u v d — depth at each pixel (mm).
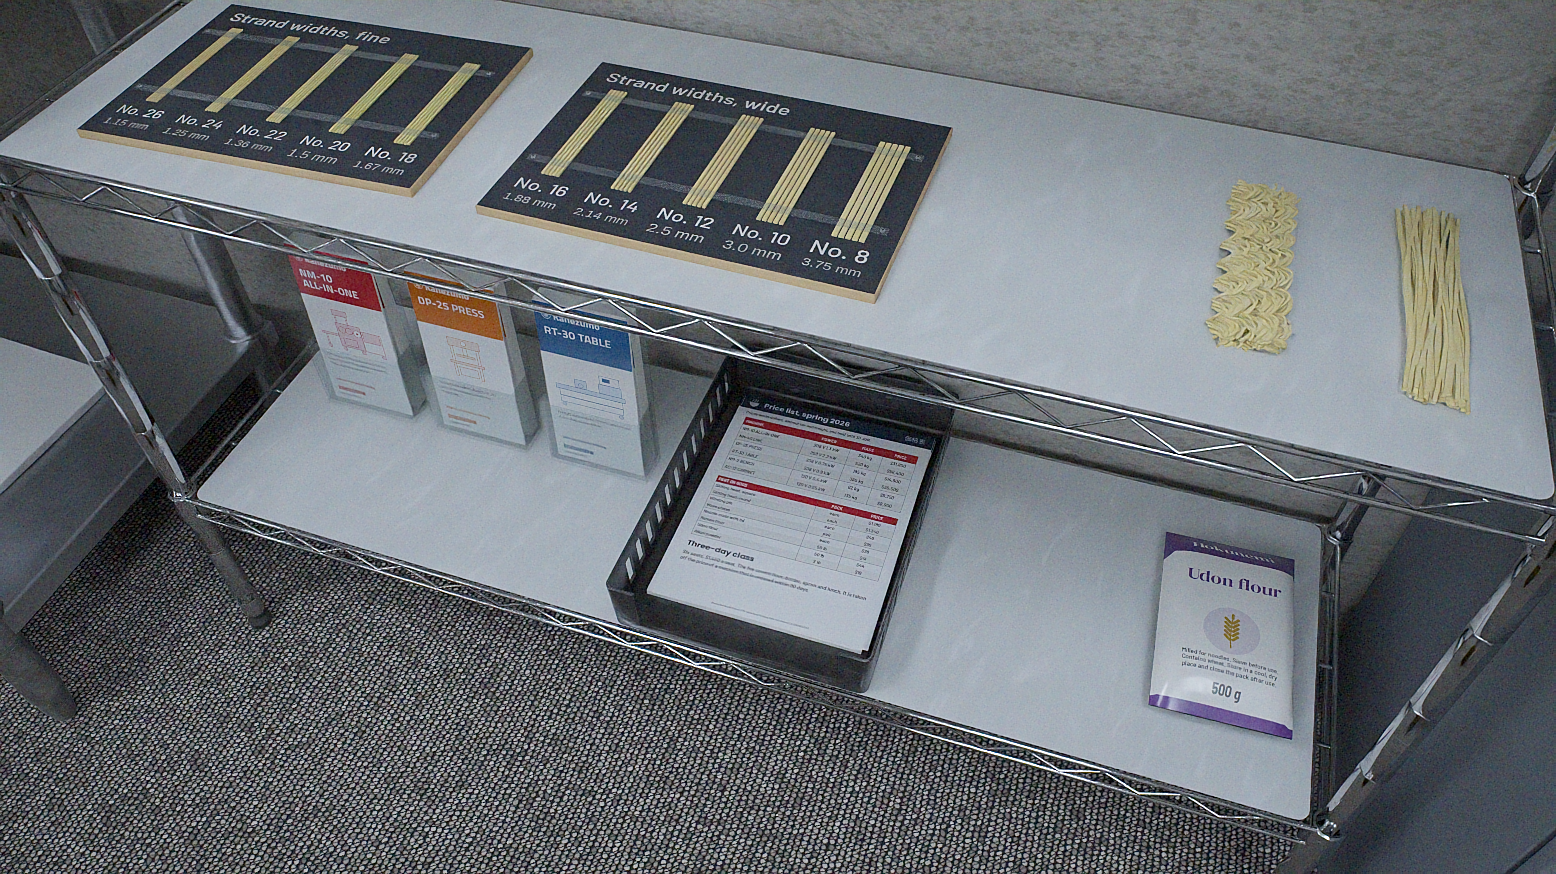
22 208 948
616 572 1081
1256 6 872
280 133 898
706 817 1244
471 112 915
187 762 1287
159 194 860
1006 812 1245
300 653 1381
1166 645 1042
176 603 1430
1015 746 1028
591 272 795
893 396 1257
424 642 1391
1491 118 873
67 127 921
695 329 1329
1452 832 878
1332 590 1297
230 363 1428
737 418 1277
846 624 1098
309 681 1356
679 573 1138
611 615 1119
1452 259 787
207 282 1388
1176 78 933
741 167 862
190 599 1434
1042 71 967
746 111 913
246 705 1335
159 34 1019
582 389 1169
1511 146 883
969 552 1167
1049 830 1231
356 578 1454
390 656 1378
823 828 1235
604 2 1056
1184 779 1003
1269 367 730
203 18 1037
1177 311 765
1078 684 1066
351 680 1357
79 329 1040
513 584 1144
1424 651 1034
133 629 1404
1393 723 850
